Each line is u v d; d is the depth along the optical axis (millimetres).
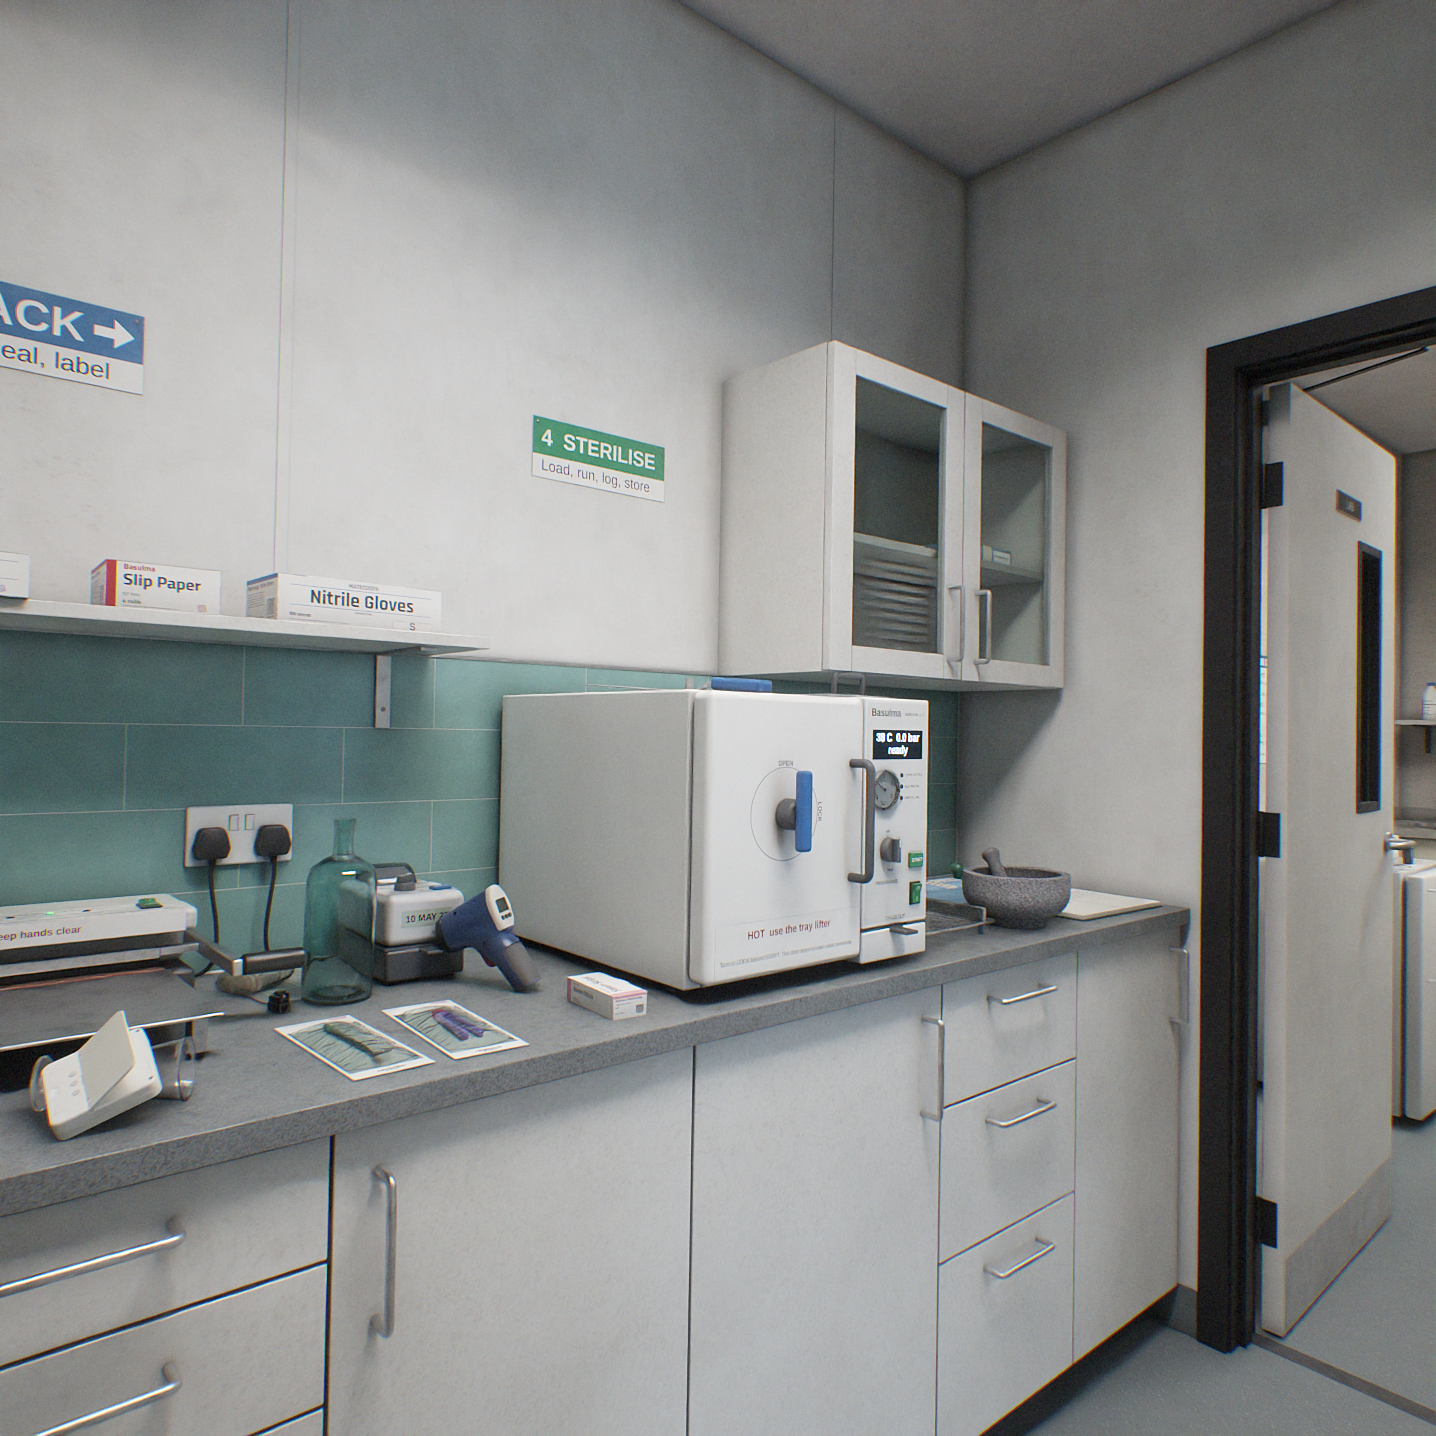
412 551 1662
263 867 1501
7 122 1303
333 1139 988
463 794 1714
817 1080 1434
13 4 1307
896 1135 1549
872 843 1463
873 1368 1513
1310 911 2269
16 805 1302
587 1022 1243
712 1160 1304
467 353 1728
